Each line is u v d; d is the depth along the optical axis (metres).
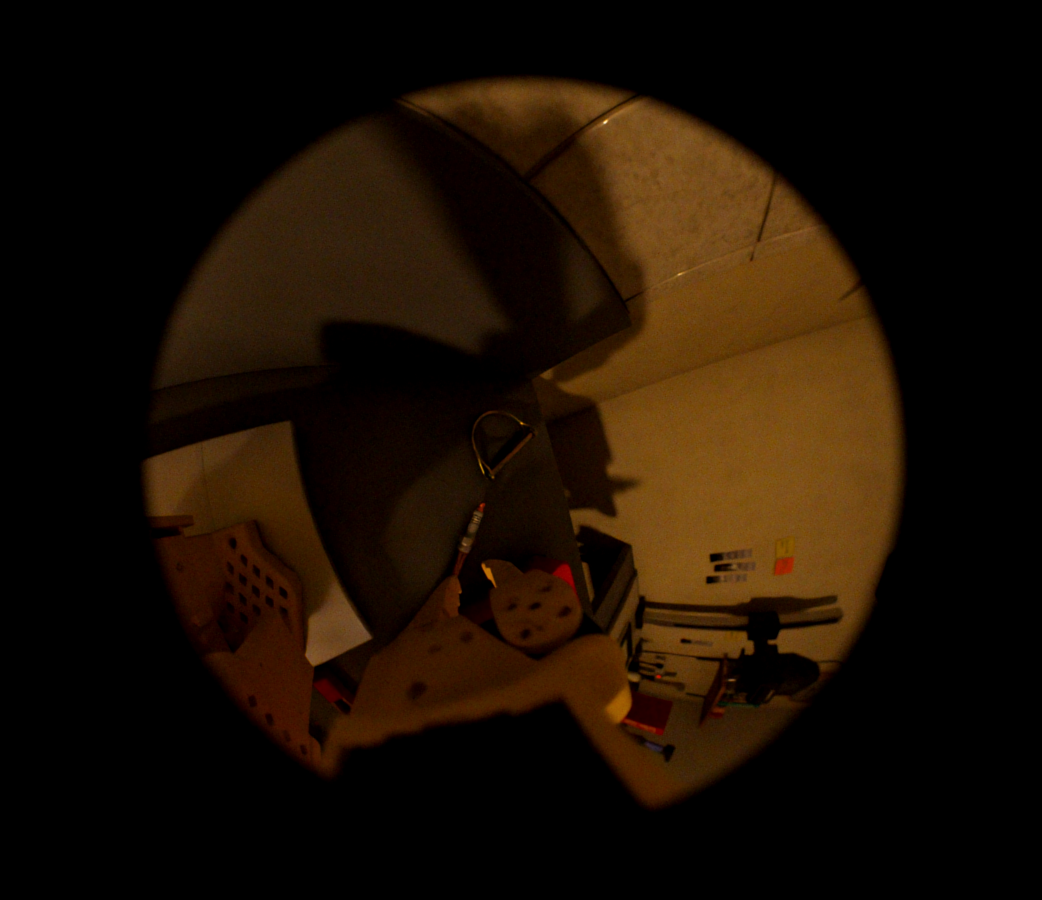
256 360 0.054
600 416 0.770
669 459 0.613
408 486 0.138
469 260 0.073
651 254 0.089
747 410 0.397
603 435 0.777
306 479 0.085
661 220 0.058
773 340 0.257
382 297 0.075
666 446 0.613
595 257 0.096
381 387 0.133
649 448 0.658
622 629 0.539
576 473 0.898
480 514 0.162
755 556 0.397
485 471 0.193
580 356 0.282
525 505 0.221
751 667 0.178
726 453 0.469
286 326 0.053
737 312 0.163
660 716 0.344
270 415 0.070
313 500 0.087
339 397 0.108
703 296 0.140
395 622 0.101
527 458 0.240
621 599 0.607
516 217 0.053
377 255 0.050
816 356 0.184
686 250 0.079
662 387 0.583
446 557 0.145
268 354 0.058
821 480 0.225
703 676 0.466
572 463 0.903
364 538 0.106
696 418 0.524
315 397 0.095
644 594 0.730
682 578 0.604
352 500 0.106
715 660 0.440
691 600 0.572
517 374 0.248
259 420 0.064
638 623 0.638
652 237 0.073
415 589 0.120
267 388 0.068
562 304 0.128
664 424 0.605
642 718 0.368
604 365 0.342
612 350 0.279
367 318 0.084
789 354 0.253
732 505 0.466
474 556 0.163
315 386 0.095
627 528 0.765
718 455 0.489
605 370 0.373
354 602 0.085
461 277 0.083
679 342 0.273
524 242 0.069
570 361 0.294
